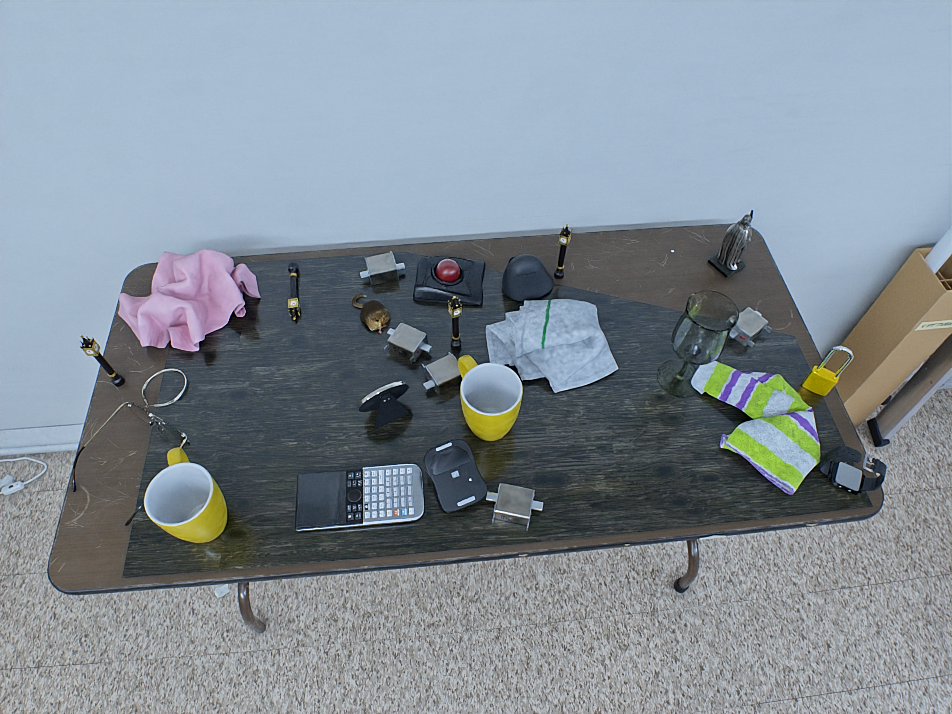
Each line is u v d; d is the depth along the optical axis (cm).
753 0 94.1
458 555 88.6
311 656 148.5
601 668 147.4
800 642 150.5
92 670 145.8
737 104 109.1
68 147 103.0
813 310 161.9
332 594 156.7
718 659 148.5
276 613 154.0
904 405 168.7
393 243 128.6
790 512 92.0
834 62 103.8
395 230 125.8
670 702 143.3
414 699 143.5
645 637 151.4
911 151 121.1
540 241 122.8
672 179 121.8
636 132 112.1
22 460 176.4
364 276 115.4
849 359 95.8
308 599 156.0
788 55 102.1
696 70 103.1
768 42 100.0
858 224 136.9
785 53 101.8
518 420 100.5
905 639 150.6
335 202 118.5
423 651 149.4
